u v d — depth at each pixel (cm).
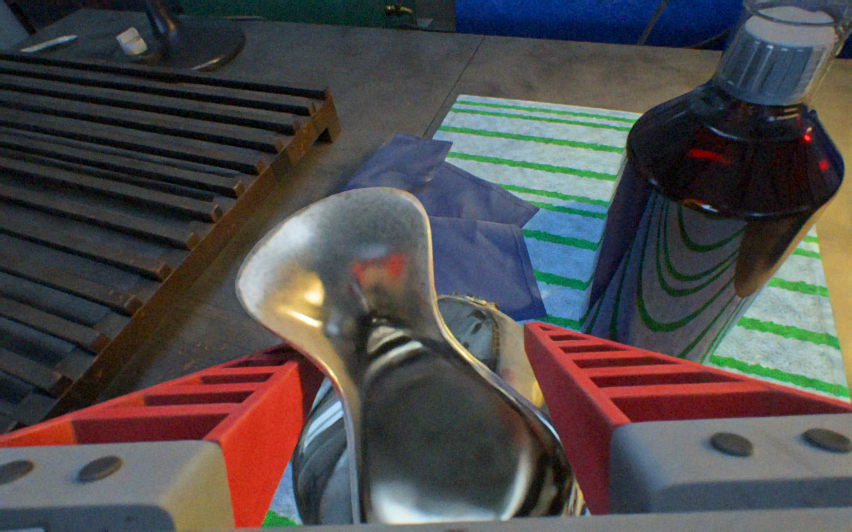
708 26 71.5
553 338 10.8
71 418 7.2
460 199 44.3
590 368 8.3
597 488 6.7
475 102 55.3
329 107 51.2
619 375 8.0
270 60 68.8
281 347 10.9
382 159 48.5
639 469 5.3
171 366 36.1
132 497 5.1
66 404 30.2
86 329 31.7
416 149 50.0
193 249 37.5
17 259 37.0
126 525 5.0
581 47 62.1
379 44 68.7
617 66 58.1
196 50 68.1
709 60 56.9
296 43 71.7
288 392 8.8
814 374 30.4
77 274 43.7
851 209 39.5
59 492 5.2
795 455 5.2
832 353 31.2
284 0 100.5
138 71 57.9
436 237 39.8
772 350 31.7
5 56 65.6
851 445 5.2
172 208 39.9
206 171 52.3
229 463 6.3
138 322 34.0
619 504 5.9
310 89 50.1
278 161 45.0
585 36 79.0
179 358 36.5
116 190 41.7
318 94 50.2
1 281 44.1
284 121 46.3
